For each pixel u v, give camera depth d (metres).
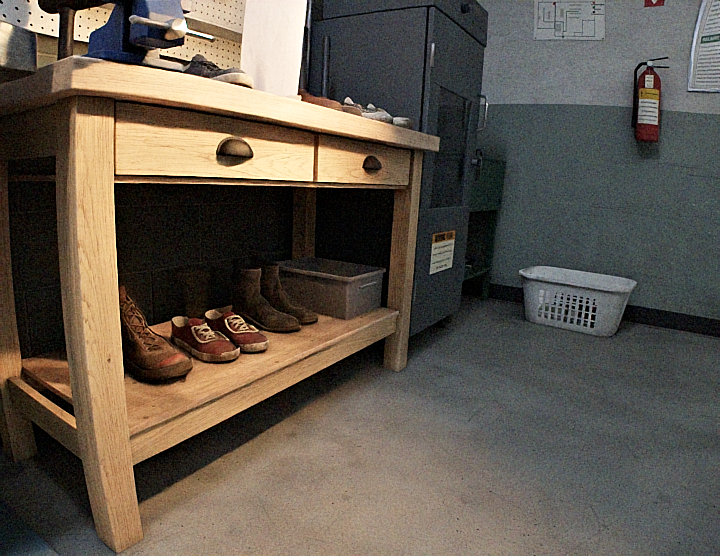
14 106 0.771
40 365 1.134
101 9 1.194
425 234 1.938
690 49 2.363
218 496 1.095
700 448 1.344
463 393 1.717
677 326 2.643
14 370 1.092
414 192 1.744
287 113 1.041
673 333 2.576
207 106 0.861
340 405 1.576
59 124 0.728
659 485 1.169
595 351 2.236
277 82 1.166
